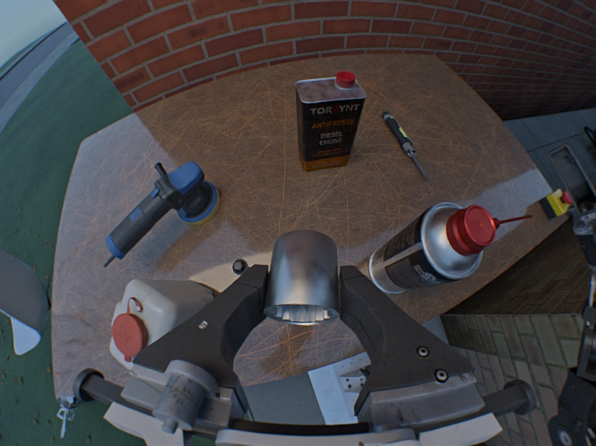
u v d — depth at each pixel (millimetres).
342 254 400
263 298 111
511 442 466
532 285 621
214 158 498
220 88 618
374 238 409
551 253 775
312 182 461
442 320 980
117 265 399
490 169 470
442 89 609
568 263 555
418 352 63
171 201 345
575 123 1738
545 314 394
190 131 543
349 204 439
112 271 393
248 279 112
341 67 645
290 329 350
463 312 844
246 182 467
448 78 645
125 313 189
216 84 630
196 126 549
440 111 557
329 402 515
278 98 577
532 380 420
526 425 413
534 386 409
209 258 404
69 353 309
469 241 162
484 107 582
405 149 471
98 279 385
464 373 51
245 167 483
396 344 68
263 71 645
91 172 517
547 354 375
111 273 391
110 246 302
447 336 942
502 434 515
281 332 349
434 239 198
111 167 516
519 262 1011
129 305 204
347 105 311
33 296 596
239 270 326
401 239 263
